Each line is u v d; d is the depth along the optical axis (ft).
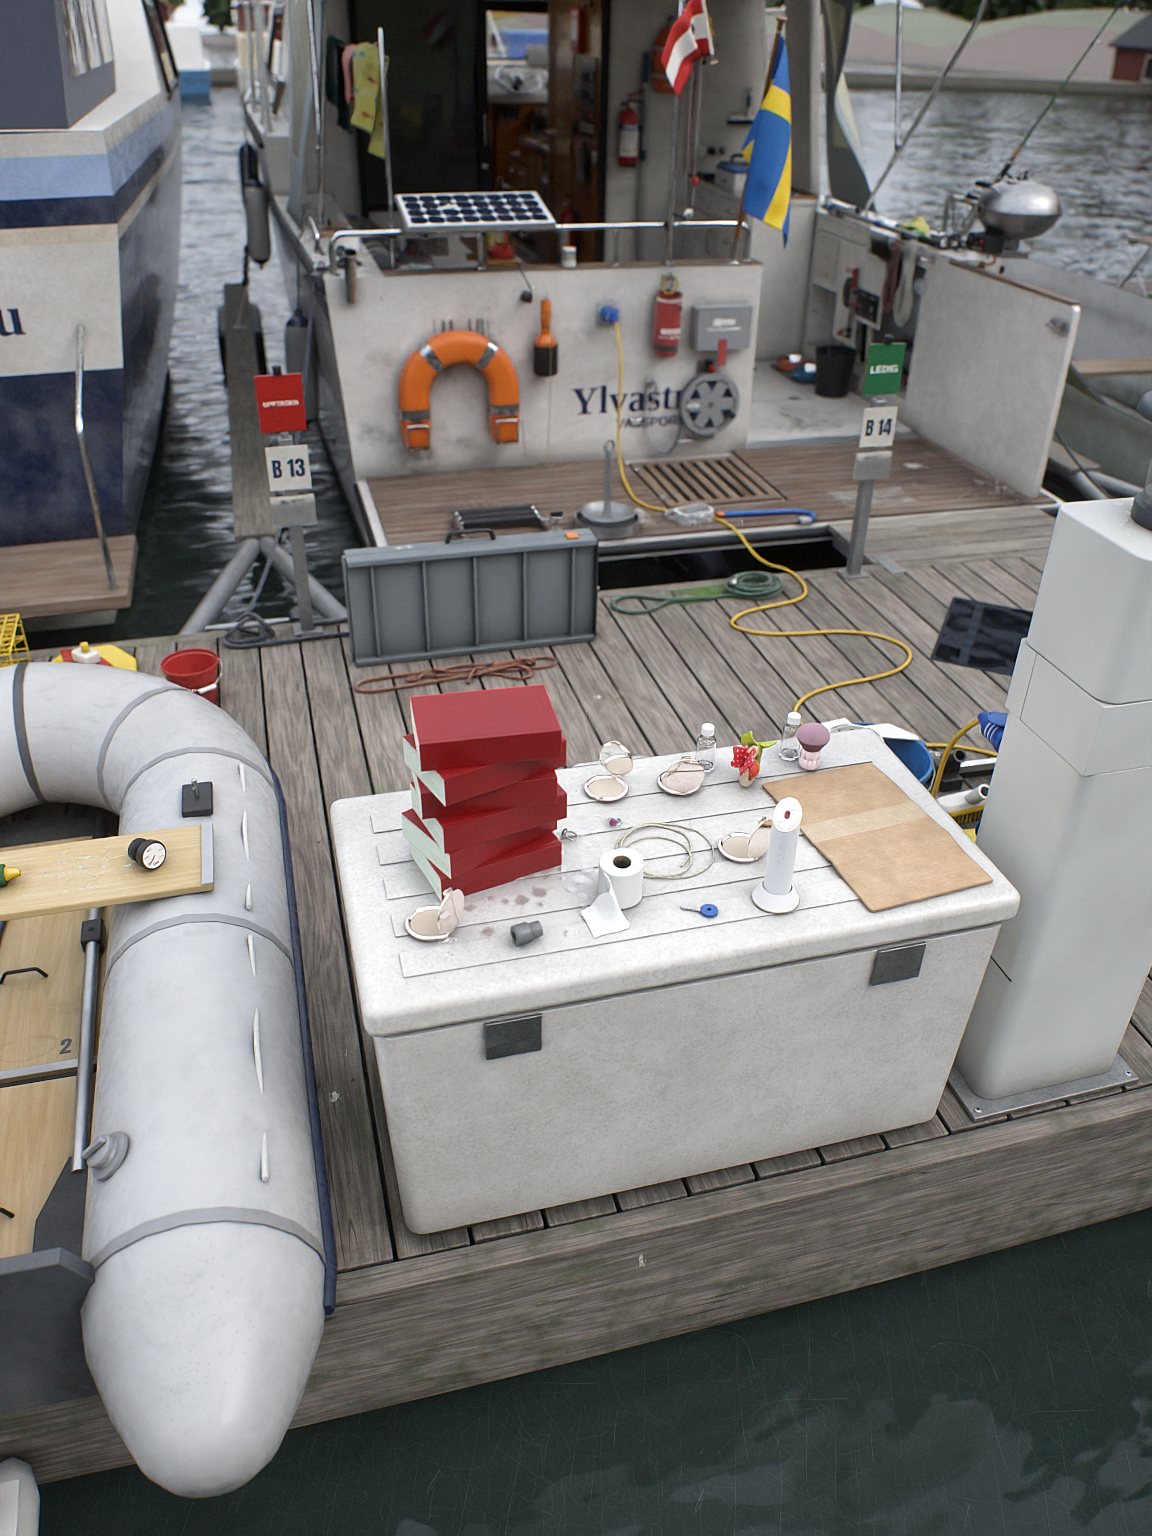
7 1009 7.389
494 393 15.382
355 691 11.002
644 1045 5.632
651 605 12.664
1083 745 5.570
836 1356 7.135
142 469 17.201
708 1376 7.021
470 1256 6.065
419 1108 5.462
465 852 5.529
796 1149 6.507
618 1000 5.397
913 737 8.856
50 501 13.837
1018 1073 6.860
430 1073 5.343
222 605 13.458
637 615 12.456
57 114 11.925
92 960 7.647
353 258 13.954
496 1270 6.041
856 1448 6.657
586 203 23.543
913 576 13.458
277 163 20.605
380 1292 5.890
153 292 16.686
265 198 23.578
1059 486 20.471
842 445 17.446
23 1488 5.670
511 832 5.603
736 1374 7.034
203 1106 5.480
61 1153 6.469
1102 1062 7.049
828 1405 6.873
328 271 14.785
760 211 14.055
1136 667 5.301
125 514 14.617
